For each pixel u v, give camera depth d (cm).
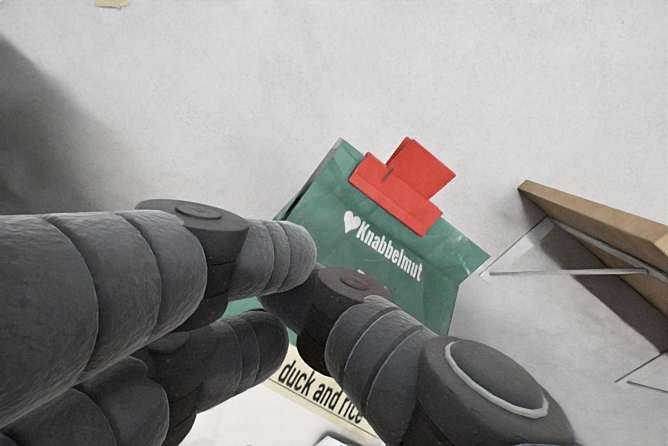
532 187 37.1
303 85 37.7
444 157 39.5
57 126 42.1
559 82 35.4
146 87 39.3
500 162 39.1
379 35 35.2
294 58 36.7
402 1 33.8
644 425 53.0
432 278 26.3
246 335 7.1
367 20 34.7
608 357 48.5
